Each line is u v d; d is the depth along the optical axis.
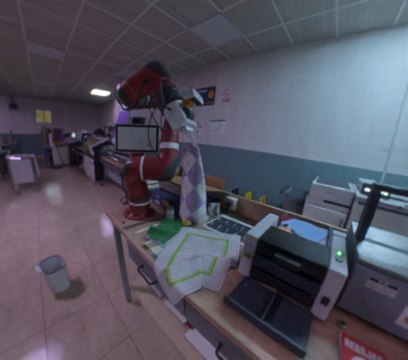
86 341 0.896
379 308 0.371
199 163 0.519
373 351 0.326
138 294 1.134
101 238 1.984
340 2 1.343
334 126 2.069
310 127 2.281
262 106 2.716
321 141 2.213
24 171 2.929
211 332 0.480
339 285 0.373
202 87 3.505
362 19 1.485
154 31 2.145
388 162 1.718
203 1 1.565
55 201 2.818
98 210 2.706
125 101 0.500
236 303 0.437
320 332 0.388
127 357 0.853
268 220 0.651
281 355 0.337
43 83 4.463
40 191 3.187
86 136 5.964
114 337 0.949
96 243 1.874
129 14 1.784
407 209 1.186
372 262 0.386
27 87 4.879
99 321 1.031
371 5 1.302
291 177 2.589
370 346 0.346
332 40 1.879
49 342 0.849
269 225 0.612
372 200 0.460
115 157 3.166
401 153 1.632
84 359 0.805
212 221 1.010
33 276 1.275
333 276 0.381
